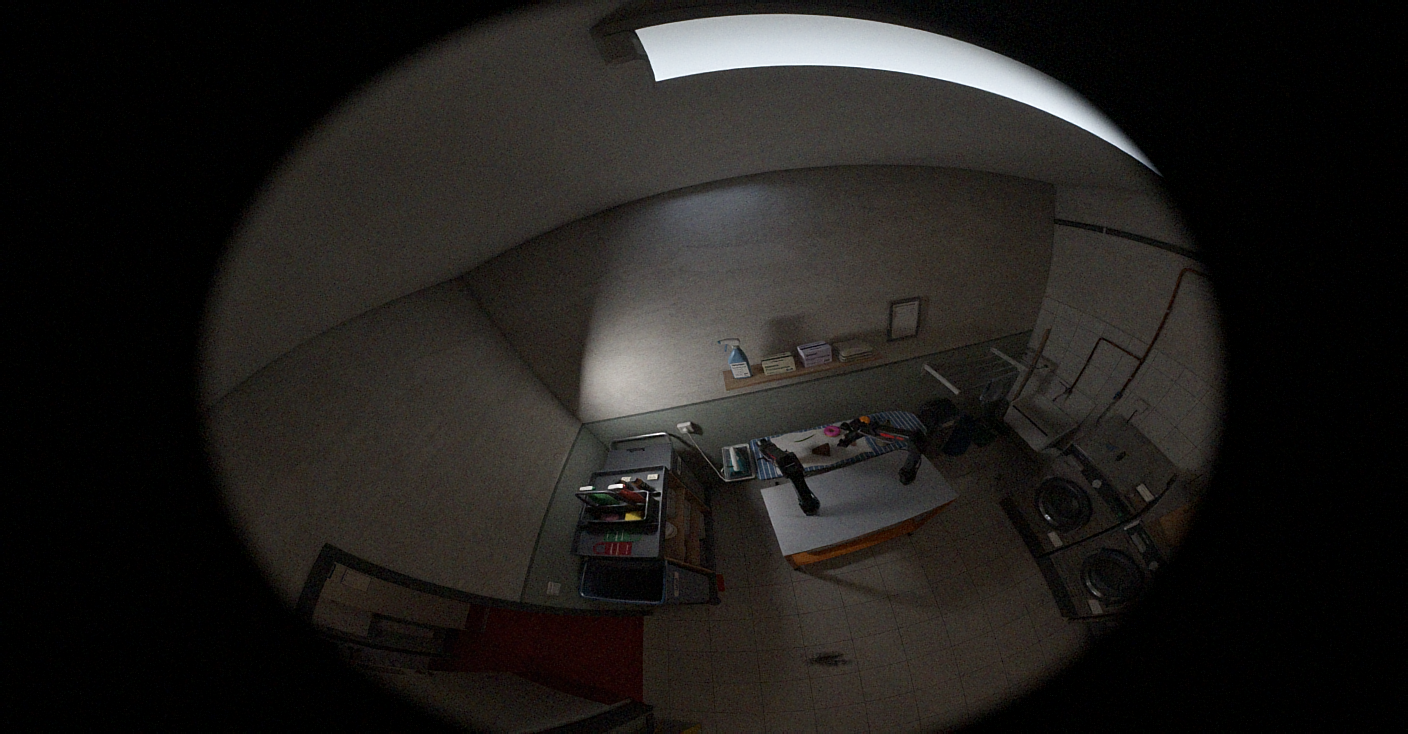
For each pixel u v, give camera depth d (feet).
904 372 5.187
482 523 2.574
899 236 3.268
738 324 4.346
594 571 3.674
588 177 1.473
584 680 2.636
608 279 3.713
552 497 4.072
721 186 2.853
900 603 3.442
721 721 1.570
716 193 2.924
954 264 3.507
